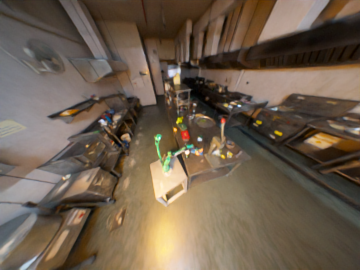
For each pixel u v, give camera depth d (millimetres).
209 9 2712
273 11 1487
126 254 1171
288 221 1314
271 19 1515
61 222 1051
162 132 3074
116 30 3244
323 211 1401
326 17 1853
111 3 2364
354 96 1727
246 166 1915
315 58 1831
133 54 3707
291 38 1658
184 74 8236
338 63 1694
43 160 1340
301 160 1990
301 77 2147
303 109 2124
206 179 1560
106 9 2575
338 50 1612
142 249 1182
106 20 3086
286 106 2349
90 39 2490
